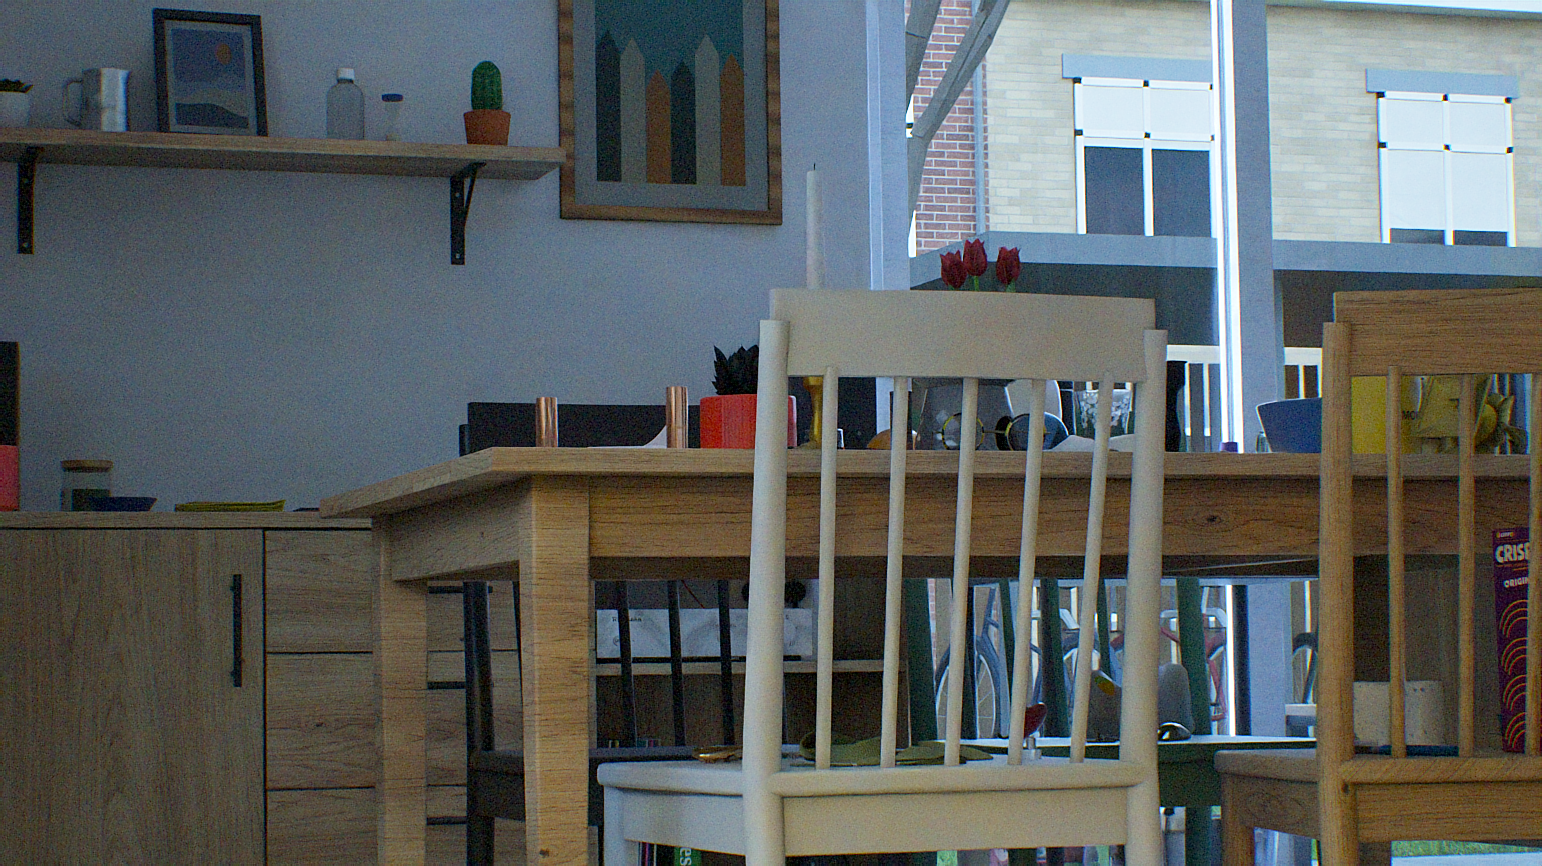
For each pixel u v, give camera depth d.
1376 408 3.405
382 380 5.512
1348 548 2.966
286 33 5.506
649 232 5.680
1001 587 4.208
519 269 5.602
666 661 5.555
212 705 4.917
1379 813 2.979
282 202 5.482
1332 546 2.964
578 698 3.029
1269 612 6.100
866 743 3.146
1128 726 3.007
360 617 4.997
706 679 5.580
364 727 4.987
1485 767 2.978
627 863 3.235
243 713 4.931
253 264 5.459
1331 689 2.969
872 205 5.900
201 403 5.414
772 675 2.874
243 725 4.929
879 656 5.414
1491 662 3.995
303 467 5.459
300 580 4.973
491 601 5.063
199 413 5.412
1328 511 2.964
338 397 5.487
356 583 4.999
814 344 2.878
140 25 5.430
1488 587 4.004
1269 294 6.150
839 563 3.877
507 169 5.498
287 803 4.941
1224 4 6.198
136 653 4.887
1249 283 6.139
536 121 5.631
